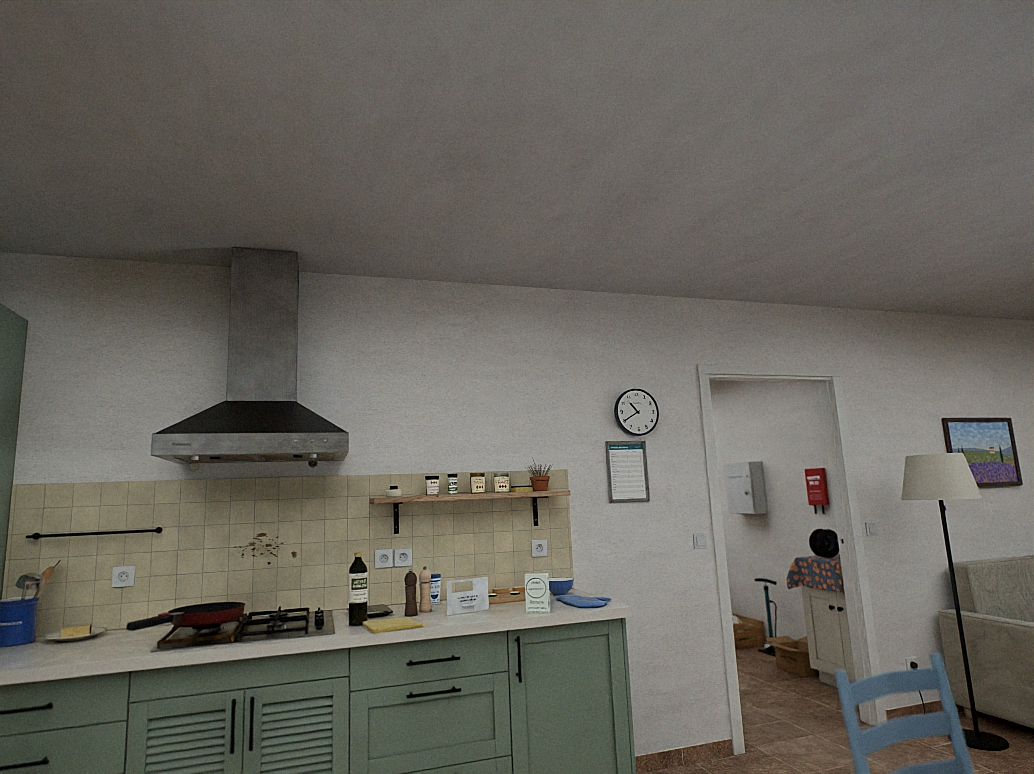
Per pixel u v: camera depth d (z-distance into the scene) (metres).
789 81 1.738
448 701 2.316
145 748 2.006
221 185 2.169
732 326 3.705
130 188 2.164
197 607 2.452
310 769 2.138
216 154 1.979
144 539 2.599
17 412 2.534
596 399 3.351
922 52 1.643
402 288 3.134
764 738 3.422
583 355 3.374
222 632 2.330
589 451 3.286
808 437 5.020
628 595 3.211
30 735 1.924
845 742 3.324
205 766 2.053
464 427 3.105
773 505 5.397
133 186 2.151
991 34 1.587
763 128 1.960
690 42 1.571
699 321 3.640
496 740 2.335
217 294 2.864
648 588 3.251
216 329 2.837
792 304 3.867
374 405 2.991
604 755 2.455
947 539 3.438
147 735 2.016
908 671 1.664
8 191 2.150
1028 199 2.539
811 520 4.980
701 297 3.651
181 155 1.976
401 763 2.224
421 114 1.818
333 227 2.533
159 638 2.301
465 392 3.139
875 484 3.821
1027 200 2.548
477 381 3.168
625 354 3.453
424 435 3.038
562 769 2.397
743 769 3.054
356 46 1.538
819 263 3.173
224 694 2.098
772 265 3.174
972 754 3.115
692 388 3.546
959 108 1.897
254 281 2.677
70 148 1.914
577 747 2.429
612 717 2.492
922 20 1.529
